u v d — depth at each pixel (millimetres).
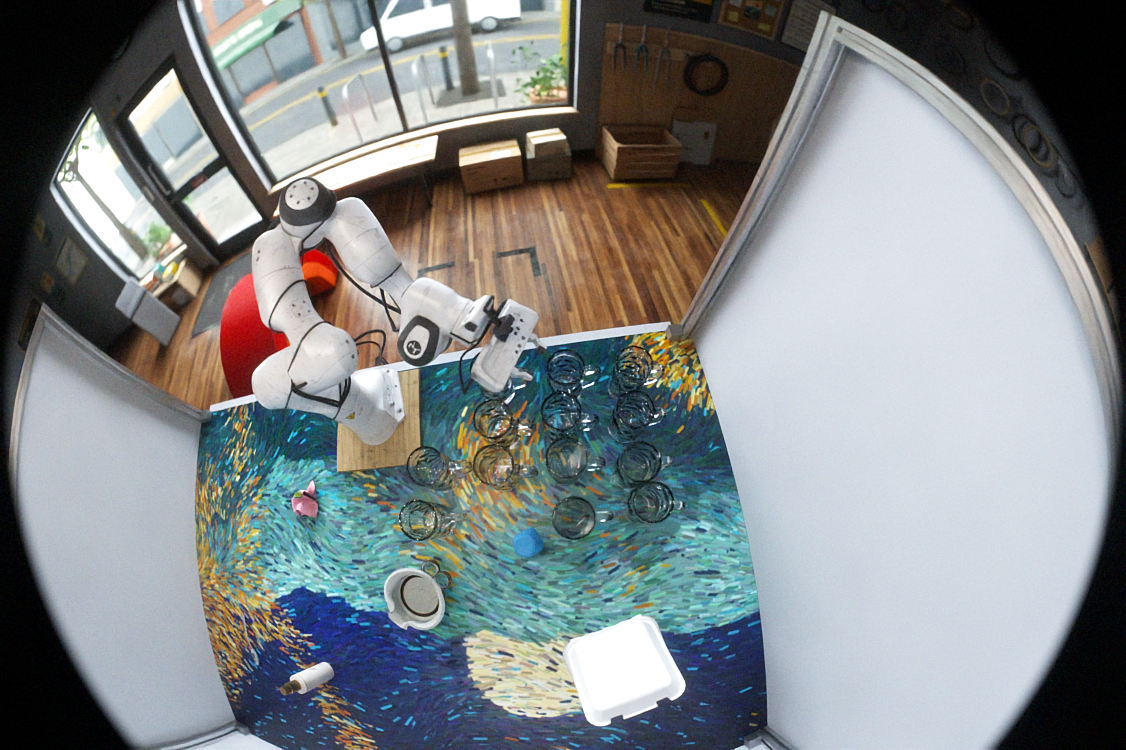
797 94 297
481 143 2230
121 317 1773
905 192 227
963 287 185
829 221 381
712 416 890
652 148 2165
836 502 454
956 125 93
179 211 1486
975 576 148
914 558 266
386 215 2302
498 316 724
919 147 173
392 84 1617
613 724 584
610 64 1747
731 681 615
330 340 519
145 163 807
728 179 2544
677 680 485
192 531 675
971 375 192
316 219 488
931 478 257
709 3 1182
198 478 767
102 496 286
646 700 457
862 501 391
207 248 2037
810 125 326
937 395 249
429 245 2150
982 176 102
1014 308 115
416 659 642
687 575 737
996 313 143
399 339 649
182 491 678
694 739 548
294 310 495
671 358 953
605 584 733
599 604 714
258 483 786
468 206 2302
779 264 533
